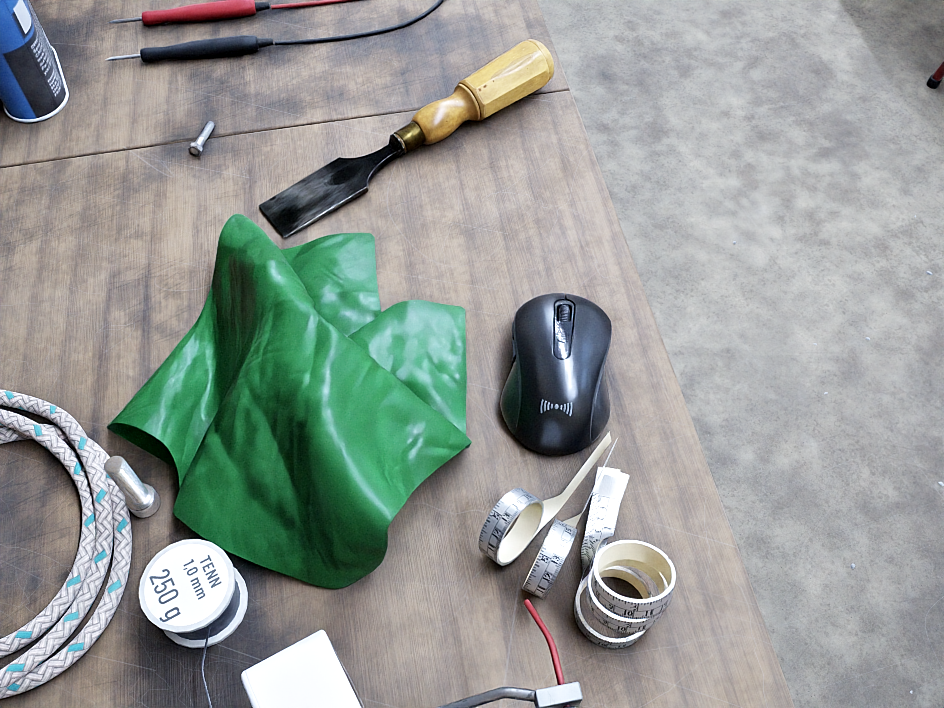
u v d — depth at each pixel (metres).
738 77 2.062
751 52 2.112
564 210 0.643
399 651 0.473
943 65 1.995
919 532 1.454
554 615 0.484
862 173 1.896
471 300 0.599
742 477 1.509
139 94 0.712
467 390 0.561
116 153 0.676
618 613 0.441
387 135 0.685
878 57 2.105
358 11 0.769
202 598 0.455
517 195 0.651
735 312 1.696
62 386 0.563
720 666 0.469
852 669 1.335
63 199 0.650
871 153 1.929
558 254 0.621
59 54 0.740
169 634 0.475
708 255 1.772
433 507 0.518
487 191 0.653
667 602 0.444
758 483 1.503
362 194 0.652
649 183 1.878
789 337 1.665
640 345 0.580
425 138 0.663
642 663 0.470
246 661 0.470
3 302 0.599
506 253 0.622
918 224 1.818
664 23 2.170
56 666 0.460
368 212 0.642
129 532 0.503
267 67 0.729
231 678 0.466
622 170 1.899
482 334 0.584
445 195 0.651
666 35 2.145
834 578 1.413
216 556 0.468
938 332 1.671
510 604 0.487
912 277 1.743
